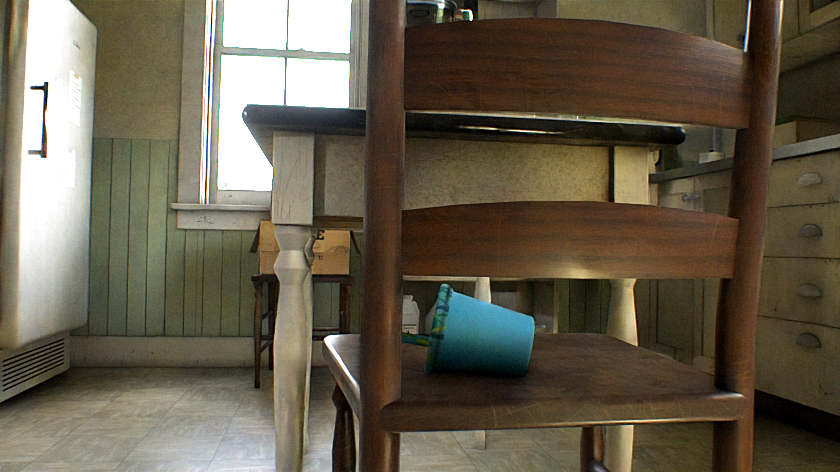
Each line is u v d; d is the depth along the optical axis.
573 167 0.989
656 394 0.557
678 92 0.527
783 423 2.149
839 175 1.854
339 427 0.859
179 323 3.015
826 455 1.800
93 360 2.935
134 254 2.988
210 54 3.103
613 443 0.990
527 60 0.503
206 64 3.053
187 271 3.024
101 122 2.975
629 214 0.530
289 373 0.906
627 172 0.984
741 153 0.561
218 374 2.850
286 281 0.915
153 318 2.996
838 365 1.840
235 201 3.150
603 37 0.508
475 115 0.911
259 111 0.860
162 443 1.840
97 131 2.971
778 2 0.540
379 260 0.513
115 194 2.980
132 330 2.980
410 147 0.951
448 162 0.960
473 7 3.061
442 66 0.503
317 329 2.992
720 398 0.561
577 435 2.006
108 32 2.986
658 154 3.094
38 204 2.253
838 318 1.846
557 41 0.504
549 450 1.853
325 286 3.122
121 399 2.343
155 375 2.790
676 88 0.526
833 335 1.863
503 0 3.254
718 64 0.535
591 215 0.524
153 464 1.660
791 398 2.029
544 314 3.101
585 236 0.525
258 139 0.986
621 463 0.985
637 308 3.070
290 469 0.908
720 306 0.581
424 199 0.953
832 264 1.875
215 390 2.536
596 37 0.507
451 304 0.615
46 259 2.331
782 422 2.162
